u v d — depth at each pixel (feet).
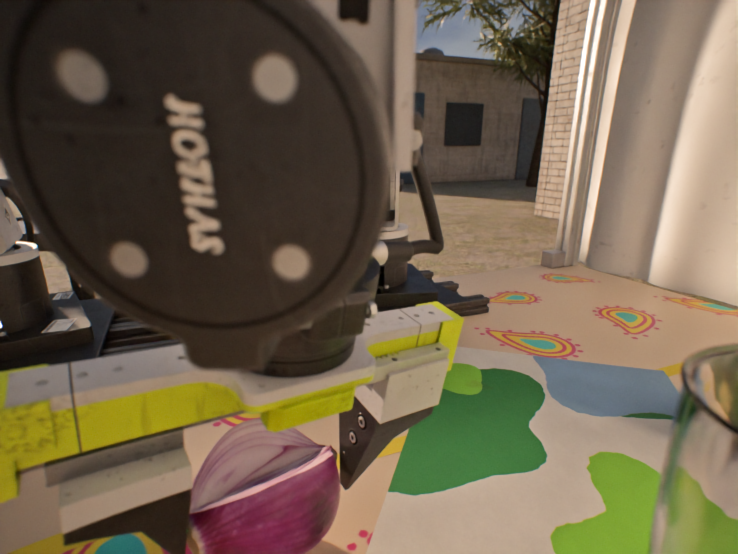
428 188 0.664
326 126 0.218
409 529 0.802
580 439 1.054
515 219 19.762
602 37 2.227
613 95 2.349
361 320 0.481
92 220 0.244
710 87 1.950
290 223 0.239
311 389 0.525
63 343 1.323
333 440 1.046
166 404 0.504
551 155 19.453
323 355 0.521
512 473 0.942
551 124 19.244
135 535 0.791
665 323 1.761
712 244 2.016
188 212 0.238
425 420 1.120
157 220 0.242
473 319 1.793
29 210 0.243
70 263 0.255
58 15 0.206
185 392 0.511
